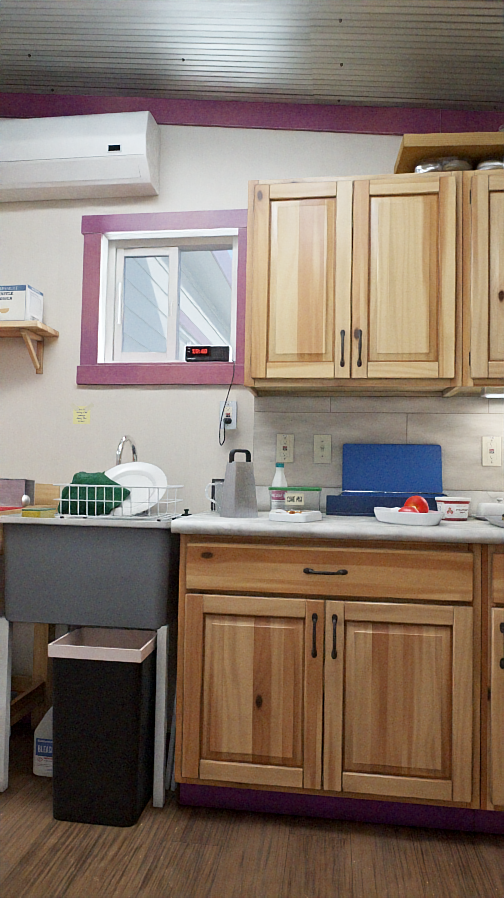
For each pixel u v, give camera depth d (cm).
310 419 250.2
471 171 216.5
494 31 203.4
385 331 216.1
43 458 265.8
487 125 244.8
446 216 214.9
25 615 203.8
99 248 264.6
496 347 211.2
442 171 229.2
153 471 216.8
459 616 180.3
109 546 200.1
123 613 199.3
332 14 204.8
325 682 184.7
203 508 255.3
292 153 256.8
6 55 248.1
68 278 267.8
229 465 212.0
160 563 198.2
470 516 239.0
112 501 201.5
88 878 161.3
